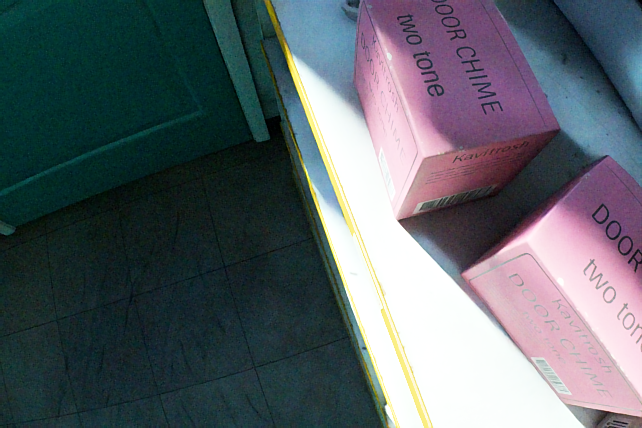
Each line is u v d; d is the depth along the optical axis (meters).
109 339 1.177
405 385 0.496
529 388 0.240
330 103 0.310
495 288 0.229
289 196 1.347
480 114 0.193
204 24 0.858
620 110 0.314
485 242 0.274
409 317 0.257
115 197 1.342
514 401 0.237
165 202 1.337
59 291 1.224
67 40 0.729
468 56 0.206
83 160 1.129
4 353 1.135
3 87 0.741
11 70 0.714
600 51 0.317
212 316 1.214
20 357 1.136
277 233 1.305
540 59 0.330
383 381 0.498
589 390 0.191
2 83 0.730
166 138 1.209
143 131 1.146
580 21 0.326
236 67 1.016
